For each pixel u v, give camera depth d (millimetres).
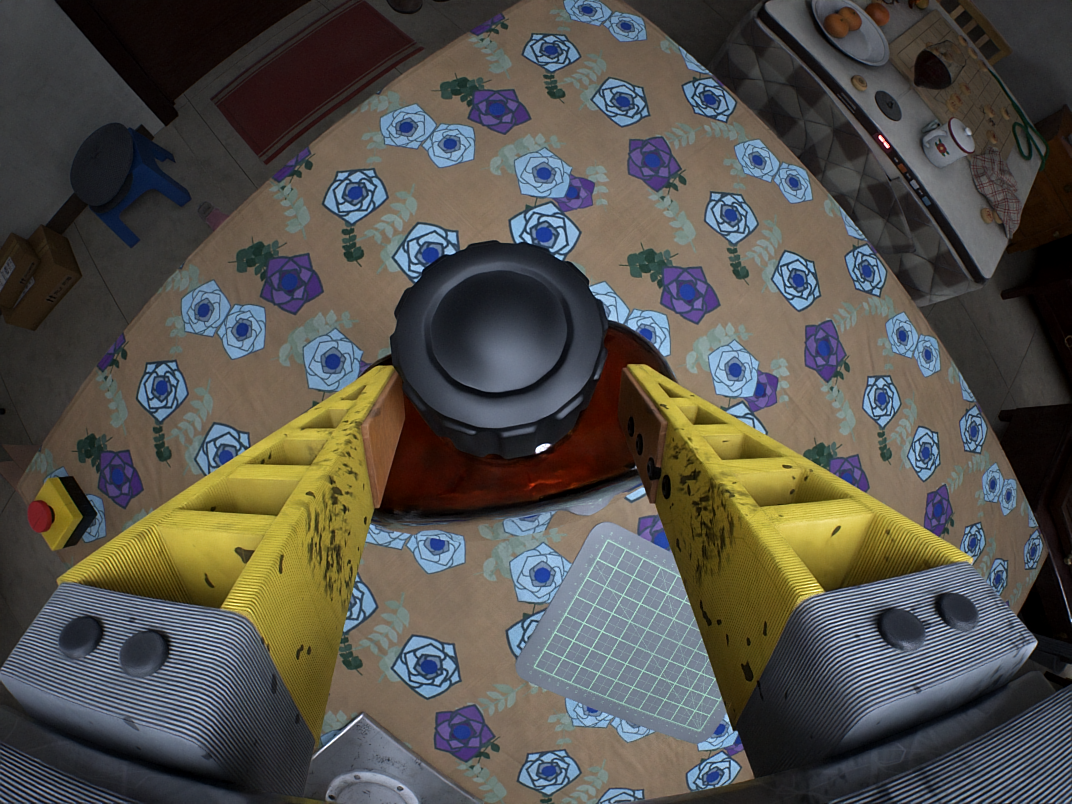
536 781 559
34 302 1161
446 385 70
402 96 601
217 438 544
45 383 1247
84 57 875
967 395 685
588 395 80
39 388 1241
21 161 931
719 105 659
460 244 597
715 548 56
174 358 542
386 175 591
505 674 567
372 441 74
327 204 580
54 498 455
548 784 561
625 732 578
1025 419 1524
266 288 564
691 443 66
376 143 593
